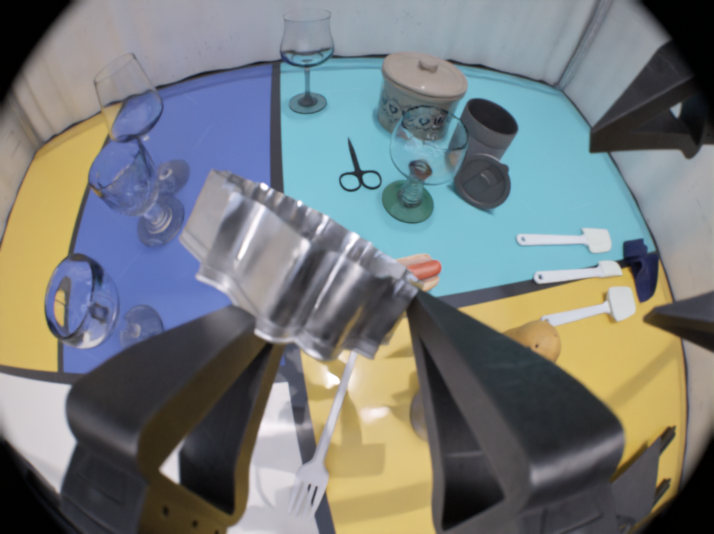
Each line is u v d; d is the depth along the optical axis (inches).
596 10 14.54
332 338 2.94
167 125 18.34
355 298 2.85
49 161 16.80
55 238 14.04
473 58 24.39
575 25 17.71
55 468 8.10
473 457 2.38
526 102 23.38
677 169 14.13
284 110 19.26
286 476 11.10
